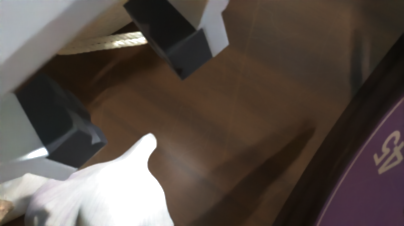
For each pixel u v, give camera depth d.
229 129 0.168
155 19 0.078
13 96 0.079
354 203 0.085
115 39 0.171
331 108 0.150
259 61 0.161
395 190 0.071
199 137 0.173
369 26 0.143
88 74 0.197
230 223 0.169
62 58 0.203
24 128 0.074
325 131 0.152
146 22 0.079
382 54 0.142
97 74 0.194
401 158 0.076
